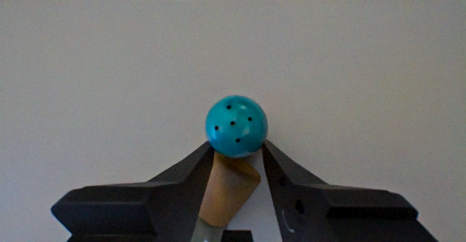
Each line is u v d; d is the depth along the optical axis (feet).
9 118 0.635
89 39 0.636
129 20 0.629
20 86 0.643
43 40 0.653
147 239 0.174
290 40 0.572
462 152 0.499
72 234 0.176
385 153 0.516
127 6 0.635
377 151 0.519
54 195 0.594
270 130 0.551
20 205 0.601
